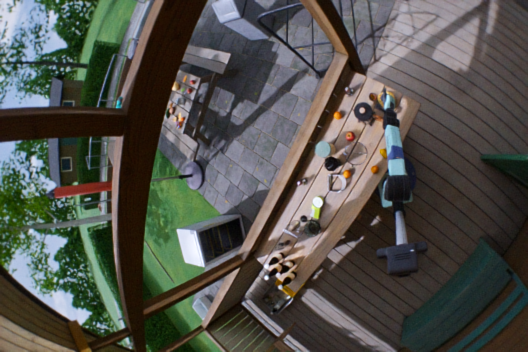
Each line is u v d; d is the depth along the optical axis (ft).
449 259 4.780
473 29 3.142
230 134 9.789
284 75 7.779
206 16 10.139
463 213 4.526
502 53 2.642
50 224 15.338
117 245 1.986
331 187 4.742
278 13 7.466
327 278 7.603
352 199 4.182
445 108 4.569
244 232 9.843
